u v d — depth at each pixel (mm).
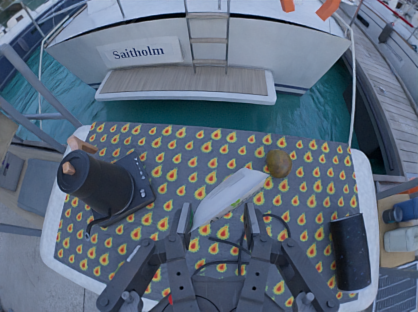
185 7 1019
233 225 437
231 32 1279
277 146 531
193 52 1435
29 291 705
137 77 1713
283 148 527
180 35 1344
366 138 1652
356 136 1851
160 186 486
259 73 1677
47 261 375
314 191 465
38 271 797
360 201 441
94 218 416
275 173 440
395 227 637
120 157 528
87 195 314
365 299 305
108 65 1647
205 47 1488
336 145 527
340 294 328
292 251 97
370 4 2280
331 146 526
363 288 255
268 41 1322
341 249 332
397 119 1322
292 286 88
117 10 1302
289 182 481
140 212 455
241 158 517
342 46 1149
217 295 75
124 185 411
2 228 434
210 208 143
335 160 504
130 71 1770
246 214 139
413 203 533
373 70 1676
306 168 497
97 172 326
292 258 92
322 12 887
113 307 63
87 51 1446
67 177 295
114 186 376
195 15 1069
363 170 485
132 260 92
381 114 1344
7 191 914
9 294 646
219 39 1275
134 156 499
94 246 408
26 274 765
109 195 363
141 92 1628
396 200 702
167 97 1646
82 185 285
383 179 1008
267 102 1581
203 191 478
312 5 1354
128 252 407
